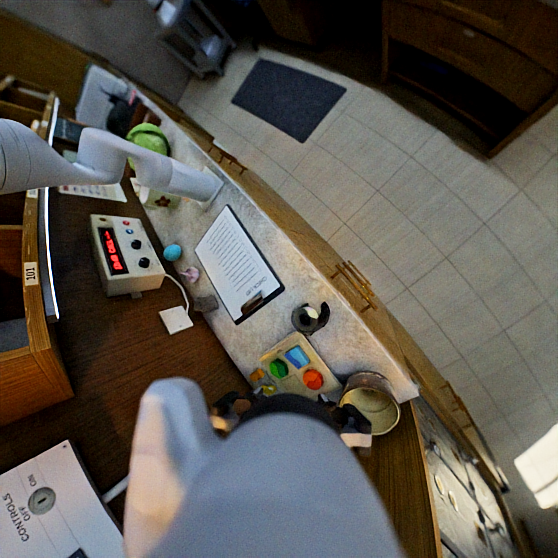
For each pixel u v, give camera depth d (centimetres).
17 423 15.5
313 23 79.2
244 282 48.9
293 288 42.2
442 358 93.4
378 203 103.5
